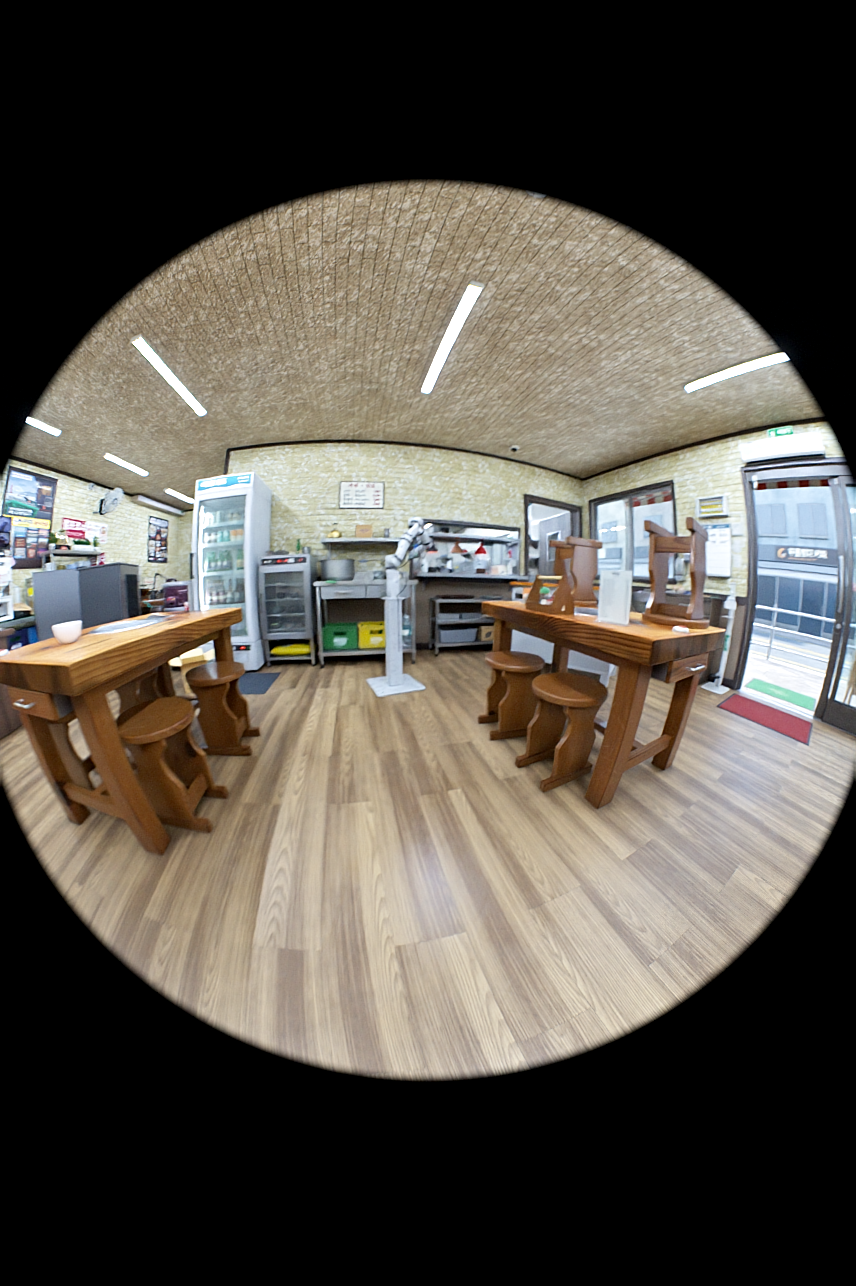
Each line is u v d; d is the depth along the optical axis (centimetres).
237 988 17.6
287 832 74.9
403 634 287.0
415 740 143.7
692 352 67.4
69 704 33.9
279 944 34.4
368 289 76.5
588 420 199.9
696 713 139.9
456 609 343.6
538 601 129.9
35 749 26.8
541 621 116.4
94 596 138.5
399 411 221.0
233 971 21.8
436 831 82.3
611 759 80.7
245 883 50.2
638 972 19.3
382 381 171.6
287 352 118.8
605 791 81.4
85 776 47.2
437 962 35.6
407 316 101.3
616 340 90.5
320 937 39.6
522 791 100.8
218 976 18.5
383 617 324.2
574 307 75.5
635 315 63.4
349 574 269.1
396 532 310.5
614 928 35.2
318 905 49.5
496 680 157.6
